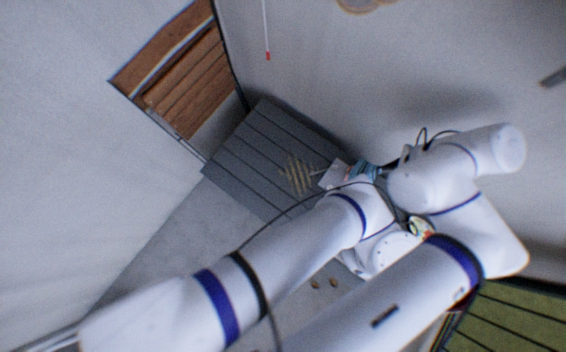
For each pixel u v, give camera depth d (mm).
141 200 1104
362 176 682
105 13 541
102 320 262
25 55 471
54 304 1028
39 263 821
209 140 1300
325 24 590
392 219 656
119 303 272
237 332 337
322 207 584
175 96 807
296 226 494
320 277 1369
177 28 694
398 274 362
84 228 901
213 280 347
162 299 294
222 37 854
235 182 957
